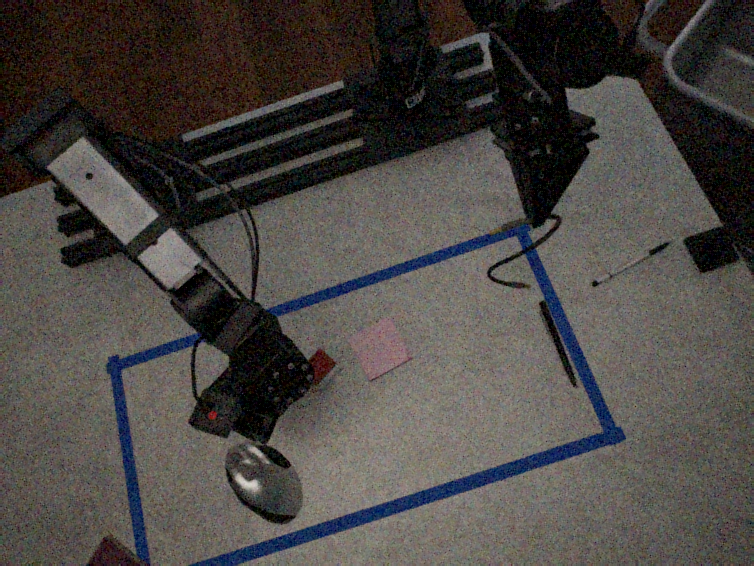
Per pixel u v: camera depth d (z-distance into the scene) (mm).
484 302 889
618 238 896
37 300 989
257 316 632
